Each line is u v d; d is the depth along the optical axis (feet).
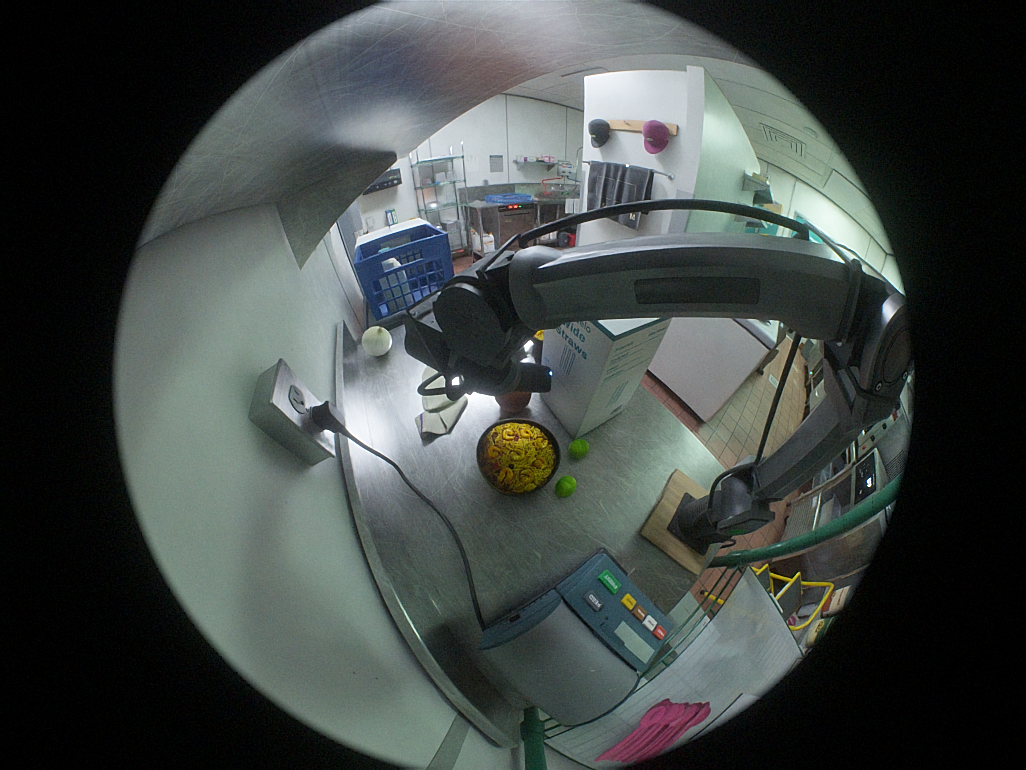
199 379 0.226
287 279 0.909
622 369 0.968
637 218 3.695
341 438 1.010
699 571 0.726
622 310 0.342
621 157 3.202
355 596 0.457
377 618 0.458
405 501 1.118
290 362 0.804
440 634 0.581
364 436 1.258
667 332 4.427
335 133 0.283
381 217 7.791
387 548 0.768
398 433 1.402
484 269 0.409
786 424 4.073
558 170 10.039
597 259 0.319
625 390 1.189
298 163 0.348
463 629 0.682
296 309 0.992
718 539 0.712
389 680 0.229
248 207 0.413
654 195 3.224
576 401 1.158
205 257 0.215
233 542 0.169
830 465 1.721
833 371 0.194
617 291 0.323
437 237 2.177
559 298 0.383
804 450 0.290
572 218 0.414
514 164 8.879
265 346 0.611
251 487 0.323
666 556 0.852
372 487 1.003
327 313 1.595
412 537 0.989
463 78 0.201
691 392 4.396
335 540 0.577
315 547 0.453
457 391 0.668
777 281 0.164
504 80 0.227
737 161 2.168
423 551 0.944
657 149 2.376
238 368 0.416
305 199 0.801
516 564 0.917
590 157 3.773
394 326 2.553
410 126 0.471
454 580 0.856
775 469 0.409
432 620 0.629
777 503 2.755
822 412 0.241
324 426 0.706
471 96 0.307
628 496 1.108
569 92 4.986
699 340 3.775
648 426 1.388
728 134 1.489
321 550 0.471
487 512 1.096
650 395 1.553
